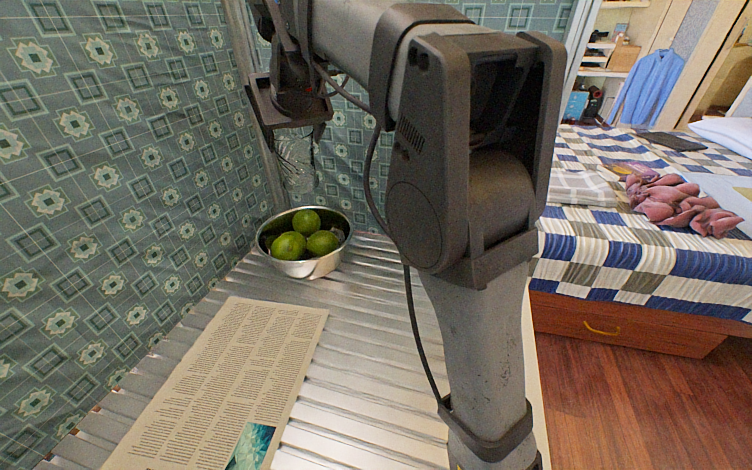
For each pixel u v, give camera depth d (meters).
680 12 3.063
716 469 1.010
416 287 0.640
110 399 0.445
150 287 0.490
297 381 0.468
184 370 0.481
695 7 3.014
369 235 0.771
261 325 0.550
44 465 0.381
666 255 1.039
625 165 1.544
